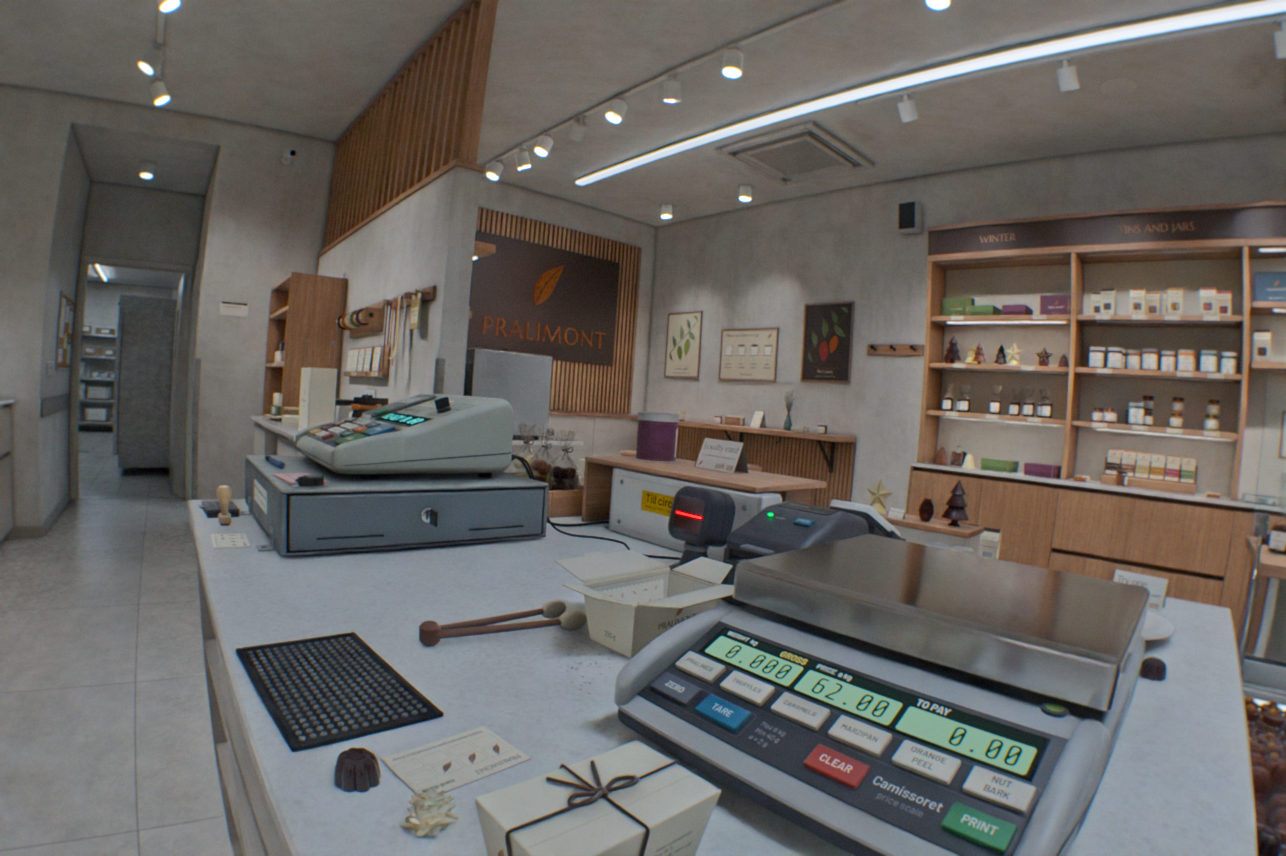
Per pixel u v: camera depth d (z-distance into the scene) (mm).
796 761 334
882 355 4531
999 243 3549
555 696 492
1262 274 2462
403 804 325
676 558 987
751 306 5521
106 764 1356
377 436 919
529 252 5495
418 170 2889
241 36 2728
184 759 1482
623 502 1148
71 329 4174
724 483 970
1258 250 2414
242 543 833
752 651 435
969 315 3896
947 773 287
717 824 331
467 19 2624
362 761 335
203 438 3936
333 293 3604
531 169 4946
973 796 271
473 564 873
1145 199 3022
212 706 1086
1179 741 377
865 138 3759
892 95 3098
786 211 5214
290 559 793
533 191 5504
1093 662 295
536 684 511
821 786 312
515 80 3397
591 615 622
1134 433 3121
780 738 354
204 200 4911
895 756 310
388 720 417
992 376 3852
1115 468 3129
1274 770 419
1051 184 3488
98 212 4318
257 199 4010
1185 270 2858
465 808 330
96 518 3900
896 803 285
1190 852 253
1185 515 2617
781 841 314
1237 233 2442
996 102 2960
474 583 784
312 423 2265
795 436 4762
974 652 352
